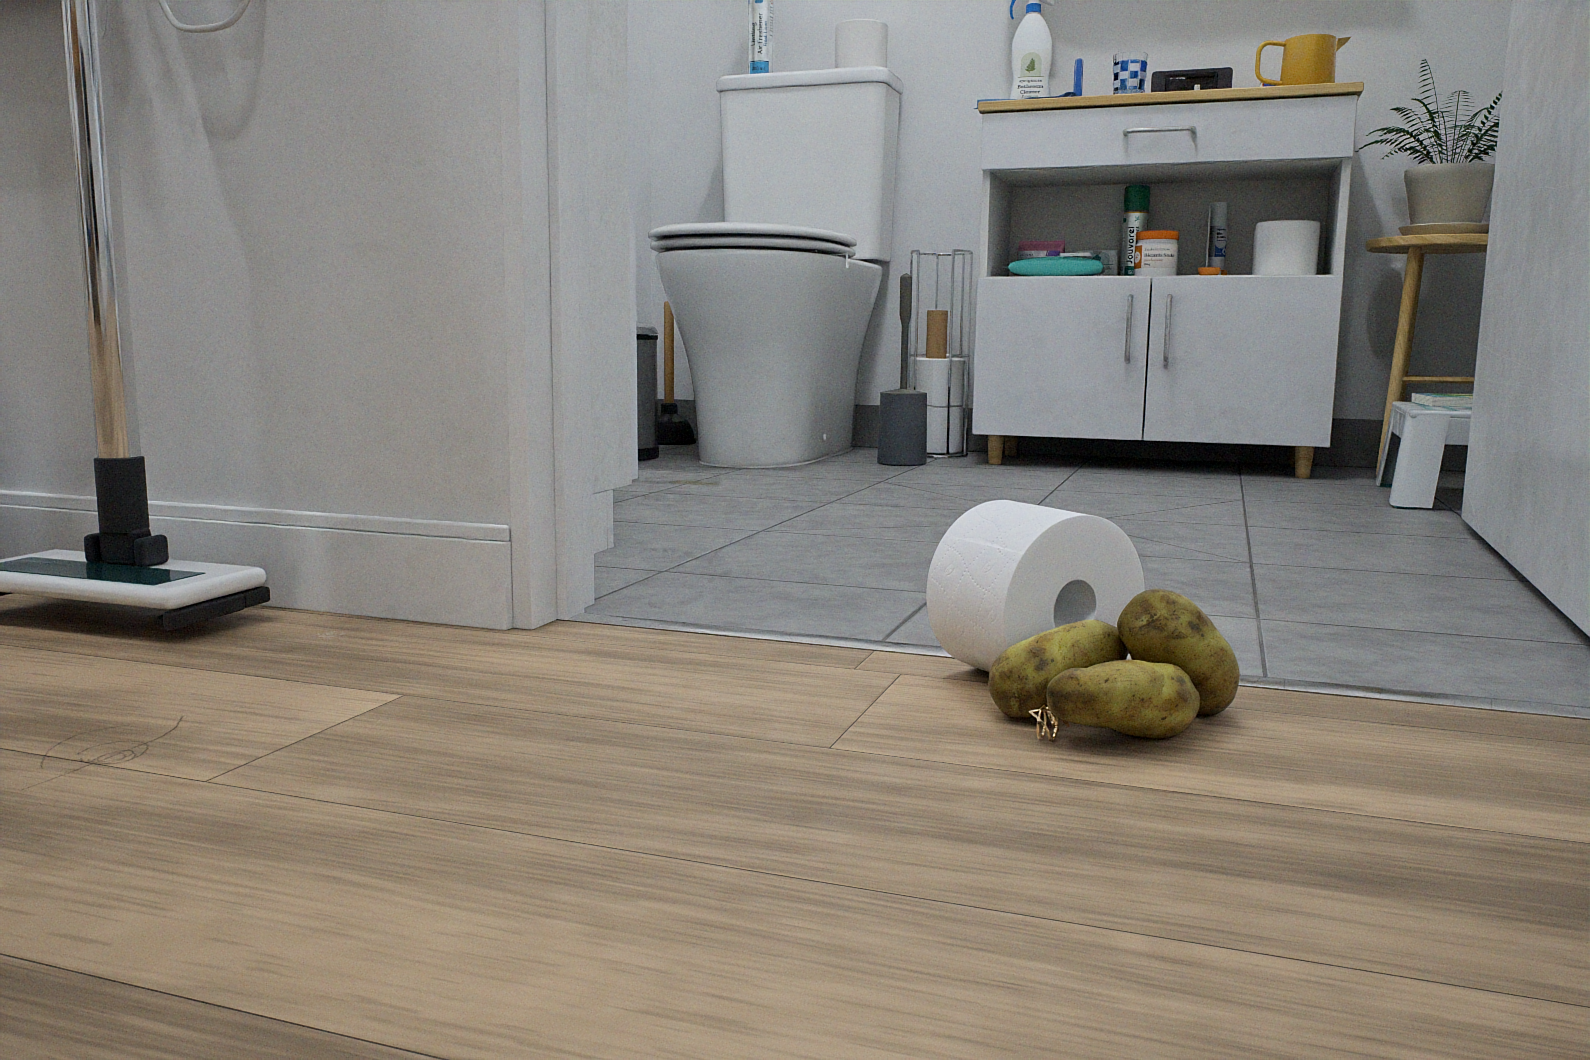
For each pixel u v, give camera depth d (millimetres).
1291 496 2006
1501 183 1561
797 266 2228
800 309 2282
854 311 2533
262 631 1032
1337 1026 453
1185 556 1437
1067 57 2561
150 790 673
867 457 2583
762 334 2265
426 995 468
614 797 670
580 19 1061
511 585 1047
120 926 519
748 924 527
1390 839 624
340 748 744
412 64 1008
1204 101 2219
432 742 757
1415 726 809
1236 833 630
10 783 681
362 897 548
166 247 1119
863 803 665
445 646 989
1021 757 741
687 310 2278
